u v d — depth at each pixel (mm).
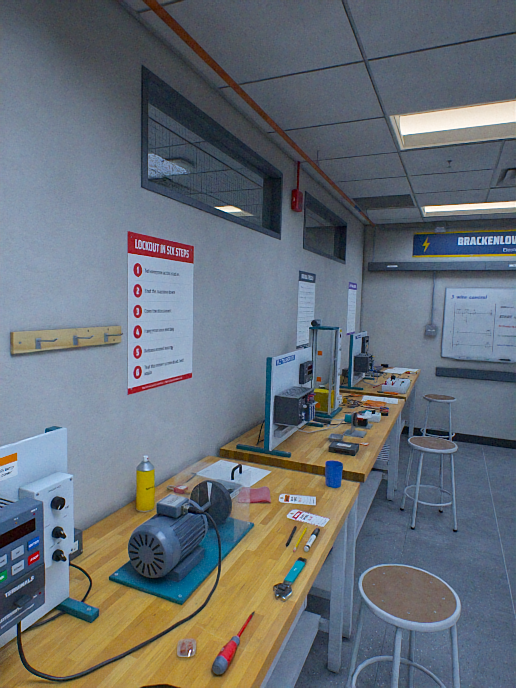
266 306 2921
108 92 1525
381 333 5784
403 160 3157
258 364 2858
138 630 1066
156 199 1800
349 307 5227
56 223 1361
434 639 2230
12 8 1189
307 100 2256
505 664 2085
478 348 5326
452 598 1603
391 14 1570
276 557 1385
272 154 2859
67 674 937
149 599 1177
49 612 1119
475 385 5386
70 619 1097
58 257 1376
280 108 2357
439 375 5516
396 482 3978
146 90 1695
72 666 958
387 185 3829
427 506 3702
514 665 2080
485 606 2485
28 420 1313
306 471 2202
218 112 2207
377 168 3357
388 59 1858
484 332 5288
